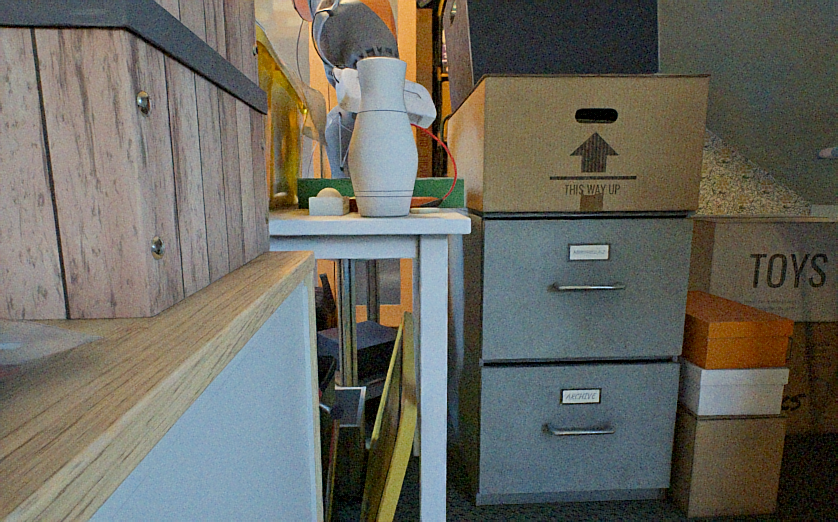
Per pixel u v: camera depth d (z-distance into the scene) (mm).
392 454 714
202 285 374
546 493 1164
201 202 375
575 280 1057
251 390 357
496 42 1126
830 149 1103
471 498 1187
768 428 1088
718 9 1898
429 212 792
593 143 983
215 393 283
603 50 1134
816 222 1372
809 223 1374
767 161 2760
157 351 232
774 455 1100
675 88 970
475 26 1120
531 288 1055
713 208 2898
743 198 2896
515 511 1139
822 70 1875
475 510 1143
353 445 1178
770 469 1105
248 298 341
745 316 1088
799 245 1383
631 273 1060
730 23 1930
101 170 276
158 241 295
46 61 265
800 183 2771
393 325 2392
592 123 994
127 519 186
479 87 1016
